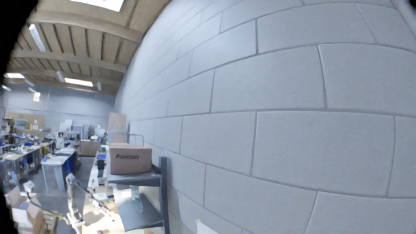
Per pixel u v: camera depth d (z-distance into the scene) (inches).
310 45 10.58
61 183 57.76
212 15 22.27
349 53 7.69
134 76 75.87
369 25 4.85
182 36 30.19
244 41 16.40
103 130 281.32
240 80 16.68
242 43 16.62
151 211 26.92
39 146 56.18
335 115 9.35
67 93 173.96
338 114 9.15
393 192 4.24
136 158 23.27
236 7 17.76
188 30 28.43
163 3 61.13
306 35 10.67
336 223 7.91
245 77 16.19
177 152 25.55
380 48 4.81
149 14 69.63
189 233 22.55
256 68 15.15
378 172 5.96
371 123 6.84
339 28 7.79
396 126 4.77
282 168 12.56
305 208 10.45
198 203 20.71
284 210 11.86
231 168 16.82
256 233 13.55
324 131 10.05
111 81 198.11
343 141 8.77
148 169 25.49
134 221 21.05
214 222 18.18
